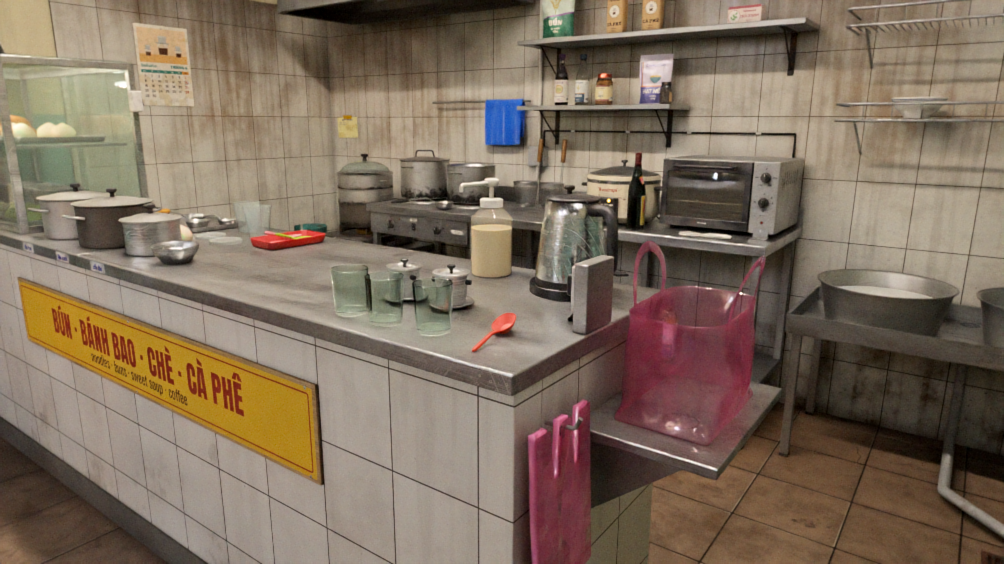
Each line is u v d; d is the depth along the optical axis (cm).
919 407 261.2
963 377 244.1
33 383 227.4
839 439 260.1
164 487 179.6
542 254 139.1
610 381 127.1
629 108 284.8
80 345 194.0
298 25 404.3
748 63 275.3
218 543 166.6
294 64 405.9
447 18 363.2
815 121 264.4
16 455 245.1
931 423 259.8
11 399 245.2
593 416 119.5
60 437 221.3
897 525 204.6
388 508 122.7
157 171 347.6
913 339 211.8
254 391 141.4
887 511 212.0
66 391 210.1
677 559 188.3
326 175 437.6
